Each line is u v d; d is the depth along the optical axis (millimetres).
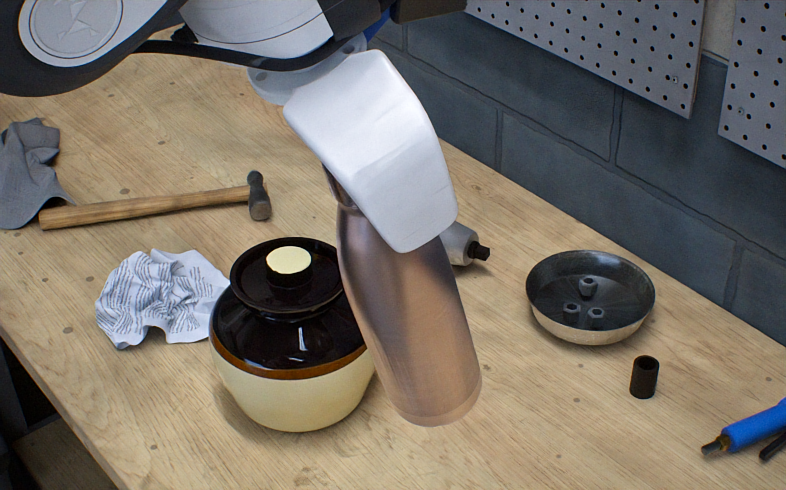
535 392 1181
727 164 1204
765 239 1202
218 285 1324
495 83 1469
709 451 1084
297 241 1133
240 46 490
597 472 1086
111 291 1261
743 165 1186
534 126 1442
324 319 1076
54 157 1573
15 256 1387
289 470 1093
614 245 1394
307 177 1529
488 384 1192
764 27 1061
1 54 398
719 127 1162
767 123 1107
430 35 1539
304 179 1525
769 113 1100
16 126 1559
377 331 699
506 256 1378
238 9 470
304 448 1118
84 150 1598
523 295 1315
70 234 1425
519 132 1471
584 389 1183
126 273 1260
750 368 1204
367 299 676
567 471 1088
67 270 1362
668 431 1129
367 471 1092
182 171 1546
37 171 1507
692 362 1215
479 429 1138
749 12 1068
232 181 1523
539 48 1374
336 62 541
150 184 1520
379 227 518
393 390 758
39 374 1210
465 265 1336
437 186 518
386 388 768
